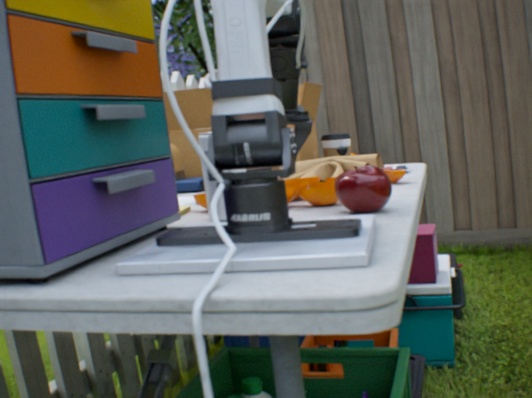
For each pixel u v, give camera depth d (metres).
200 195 0.998
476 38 3.061
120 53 0.751
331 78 3.265
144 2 0.824
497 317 2.162
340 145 1.464
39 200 0.577
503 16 3.011
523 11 2.996
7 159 0.563
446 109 3.165
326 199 0.950
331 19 3.215
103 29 0.724
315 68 3.289
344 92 3.261
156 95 0.841
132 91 0.775
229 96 0.663
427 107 3.174
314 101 1.556
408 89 3.194
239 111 0.667
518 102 3.062
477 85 3.097
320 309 0.489
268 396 1.032
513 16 3.000
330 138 1.464
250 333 0.508
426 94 3.164
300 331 0.498
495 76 3.081
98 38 0.662
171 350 0.796
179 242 0.667
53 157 0.604
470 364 1.786
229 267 0.582
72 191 0.631
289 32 0.934
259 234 0.650
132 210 0.750
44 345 2.285
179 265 0.591
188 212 1.028
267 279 0.546
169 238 0.668
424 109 3.179
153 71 0.837
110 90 0.722
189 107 1.457
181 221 0.933
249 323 0.507
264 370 1.076
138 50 0.798
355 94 3.262
